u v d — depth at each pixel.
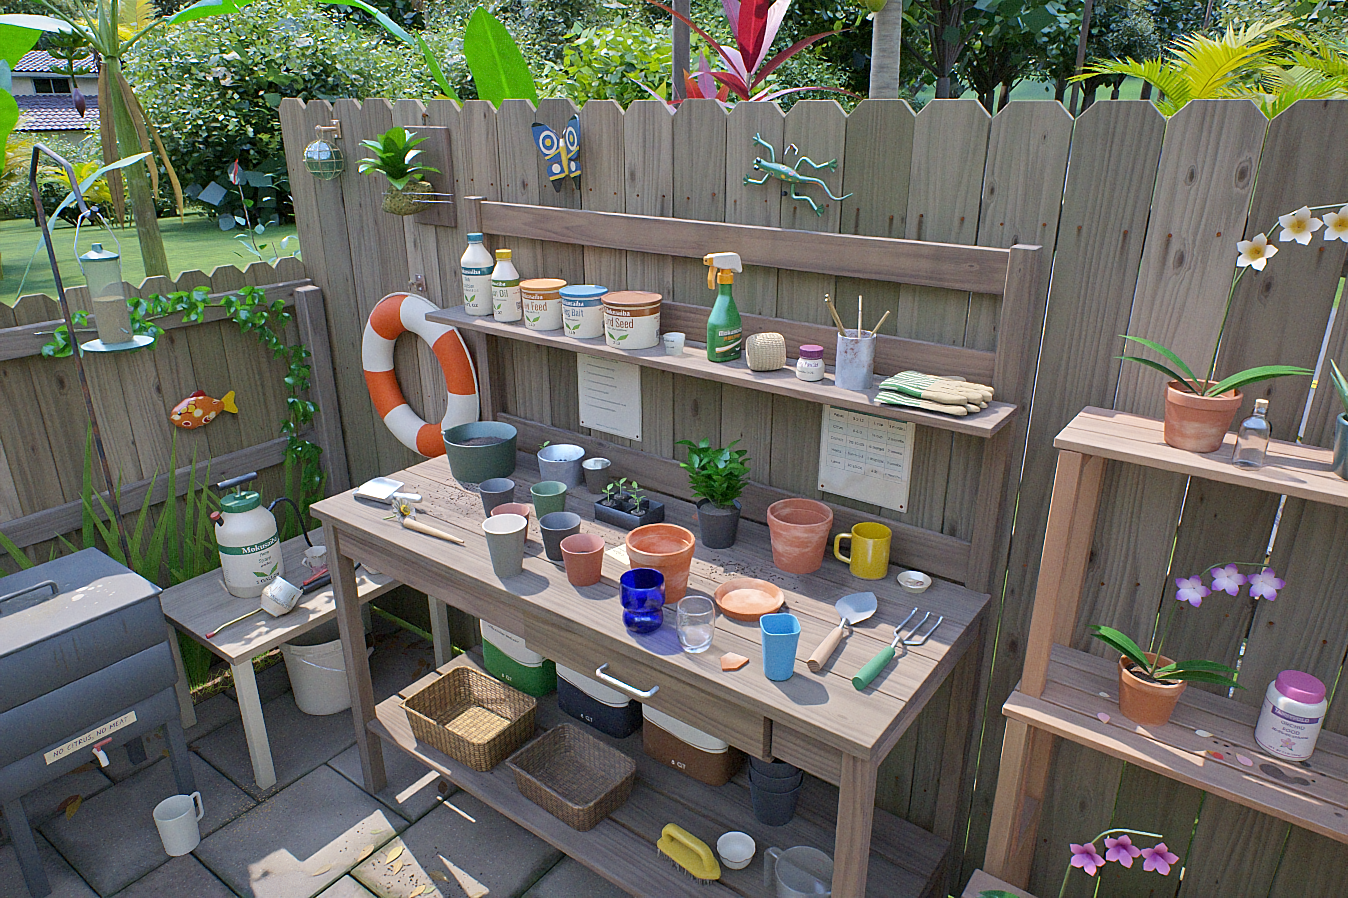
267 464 2.990
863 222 1.781
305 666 2.731
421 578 2.033
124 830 2.375
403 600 3.248
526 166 2.268
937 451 1.833
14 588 2.222
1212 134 1.399
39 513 2.488
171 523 2.724
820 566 1.896
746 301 1.997
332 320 2.984
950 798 1.989
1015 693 1.590
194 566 2.810
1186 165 1.432
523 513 2.012
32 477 2.473
